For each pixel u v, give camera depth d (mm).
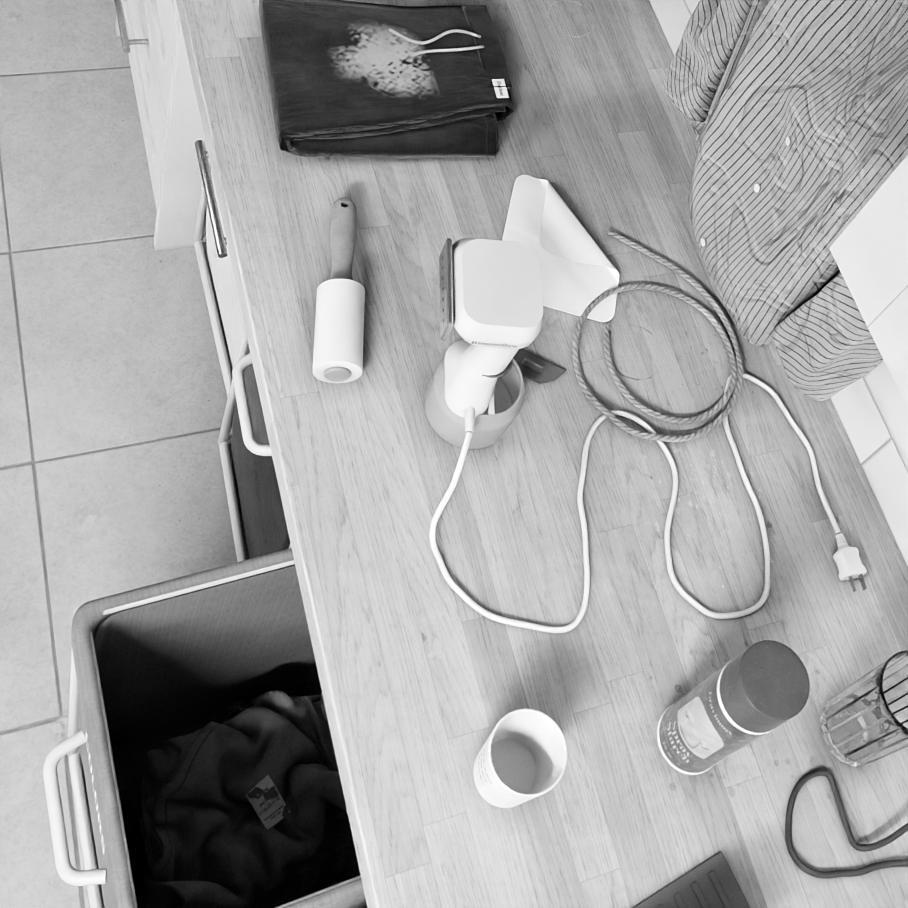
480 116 1677
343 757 1214
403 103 1648
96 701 1368
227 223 1523
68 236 2448
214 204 1629
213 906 1608
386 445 1405
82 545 2129
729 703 1166
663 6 1899
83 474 2197
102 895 1790
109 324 2368
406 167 1631
